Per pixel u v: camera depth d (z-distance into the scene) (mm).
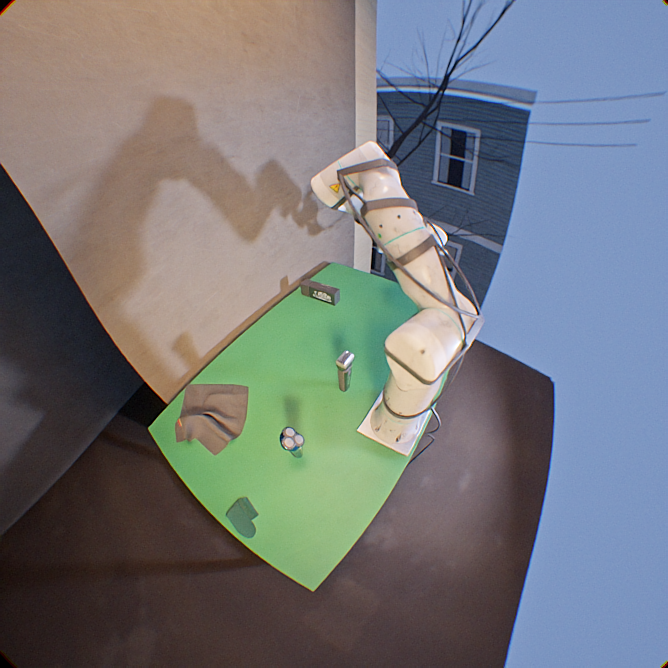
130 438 1164
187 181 517
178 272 663
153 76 208
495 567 597
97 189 272
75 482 731
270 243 1004
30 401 543
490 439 1254
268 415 728
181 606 433
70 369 824
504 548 668
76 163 194
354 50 590
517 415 1343
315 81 608
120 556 518
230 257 847
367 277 1281
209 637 352
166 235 556
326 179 428
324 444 662
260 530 449
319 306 1109
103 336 1076
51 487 619
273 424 706
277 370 857
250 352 917
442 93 1801
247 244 893
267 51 364
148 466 1048
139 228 453
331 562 388
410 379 418
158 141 344
